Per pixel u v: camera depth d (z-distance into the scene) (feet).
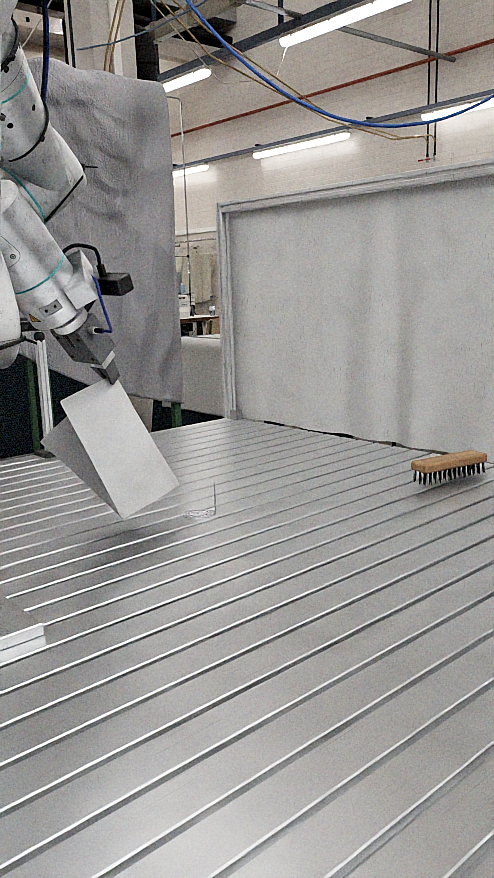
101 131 8.501
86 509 4.599
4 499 4.882
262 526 4.165
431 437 5.806
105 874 1.772
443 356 5.591
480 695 2.495
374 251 5.894
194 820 1.944
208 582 3.419
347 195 5.917
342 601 3.170
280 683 2.548
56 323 3.433
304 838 1.846
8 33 2.784
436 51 23.823
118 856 1.811
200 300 33.830
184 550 3.837
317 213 6.295
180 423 10.030
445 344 5.560
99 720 2.390
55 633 2.975
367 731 2.265
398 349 5.942
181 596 3.286
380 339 6.014
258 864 1.771
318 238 6.328
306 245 6.468
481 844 1.815
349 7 17.937
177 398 9.825
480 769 2.078
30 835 1.892
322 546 3.823
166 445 6.322
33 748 2.246
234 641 2.854
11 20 2.830
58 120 8.238
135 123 8.937
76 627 3.019
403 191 5.639
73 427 4.020
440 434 5.746
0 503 4.795
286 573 3.491
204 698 2.474
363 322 6.119
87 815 1.953
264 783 2.050
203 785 2.051
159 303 9.352
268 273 6.860
